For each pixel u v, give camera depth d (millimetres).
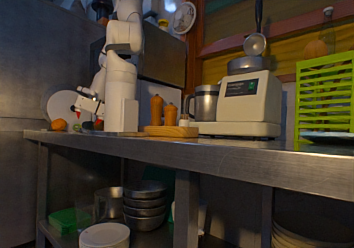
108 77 578
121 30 568
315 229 703
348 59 521
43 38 1230
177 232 437
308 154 220
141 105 980
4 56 1097
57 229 1064
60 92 1181
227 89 703
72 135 660
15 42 1131
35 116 1211
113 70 570
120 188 1446
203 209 951
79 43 1388
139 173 1600
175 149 352
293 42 1036
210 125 717
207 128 725
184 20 1173
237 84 685
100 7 1706
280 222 717
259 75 646
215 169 297
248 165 264
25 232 1190
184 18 1210
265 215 852
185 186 424
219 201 1117
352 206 746
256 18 806
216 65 1341
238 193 1044
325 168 209
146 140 405
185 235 422
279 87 736
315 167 215
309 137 468
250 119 631
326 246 541
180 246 430
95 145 550
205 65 1395
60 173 1322
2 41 1090
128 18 673
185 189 424
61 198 1331
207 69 1387
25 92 1171
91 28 1447
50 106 1123
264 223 854
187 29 1198
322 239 671
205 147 310
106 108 581
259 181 254
